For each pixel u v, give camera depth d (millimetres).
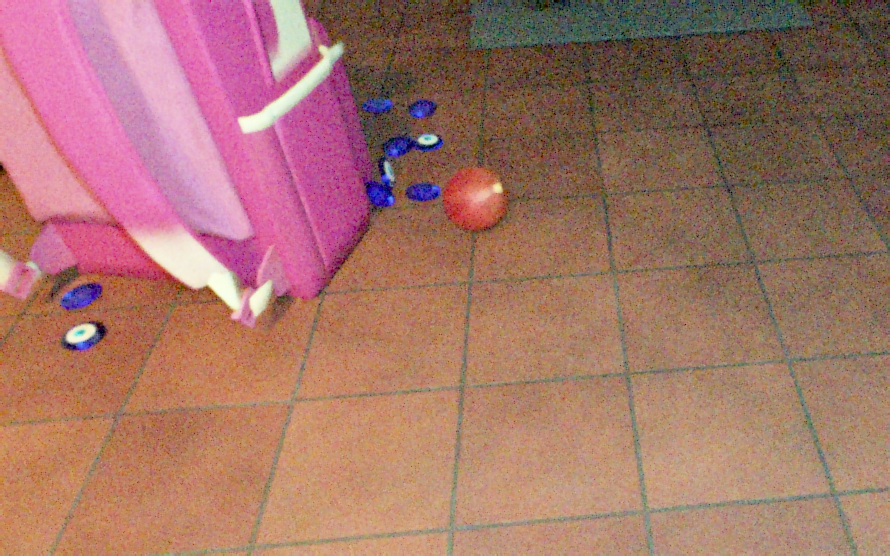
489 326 758
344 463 640
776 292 788
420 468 635
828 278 803
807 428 659
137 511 609
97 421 677
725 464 633
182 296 798
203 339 751
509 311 773
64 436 665
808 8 1328
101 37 573
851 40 1230
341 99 839
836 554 572
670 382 700
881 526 588
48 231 769
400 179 954
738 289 792
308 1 1388
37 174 683
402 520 599
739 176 947
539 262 830
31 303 794
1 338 756
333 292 799
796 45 1219
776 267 817
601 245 850
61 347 746
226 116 644
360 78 1159
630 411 676
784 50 1207
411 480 626
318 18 1330
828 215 884
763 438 652
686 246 846
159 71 596
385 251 848
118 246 776
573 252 842
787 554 572
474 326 758
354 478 628
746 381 699
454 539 586
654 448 646
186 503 614
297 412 681
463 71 1171
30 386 709
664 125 1041
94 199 692
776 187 928
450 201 827
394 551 579
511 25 1275
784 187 927
